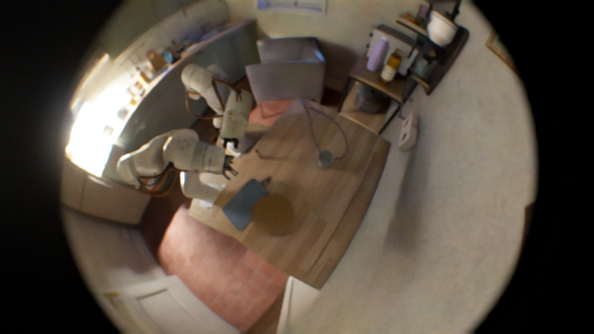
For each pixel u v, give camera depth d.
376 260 0.295
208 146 0.313
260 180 0.619
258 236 0.536
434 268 0.121
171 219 1.235
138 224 1.116
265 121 1.648
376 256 0.307
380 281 0.224
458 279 0.064
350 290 0.295
